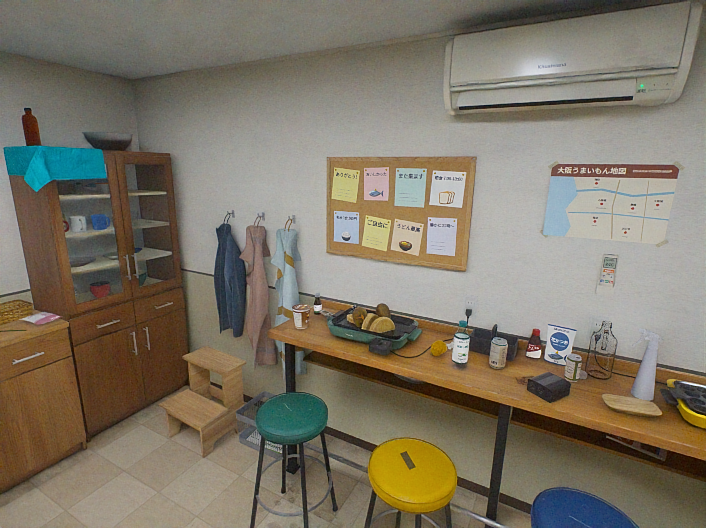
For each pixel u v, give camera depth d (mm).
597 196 1548
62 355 2165
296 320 1980
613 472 1738
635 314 1575
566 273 1667
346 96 1992
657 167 1439
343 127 2036
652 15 1217
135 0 1442
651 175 1452
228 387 2401
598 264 1602
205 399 2474
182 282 2953
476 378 1543
